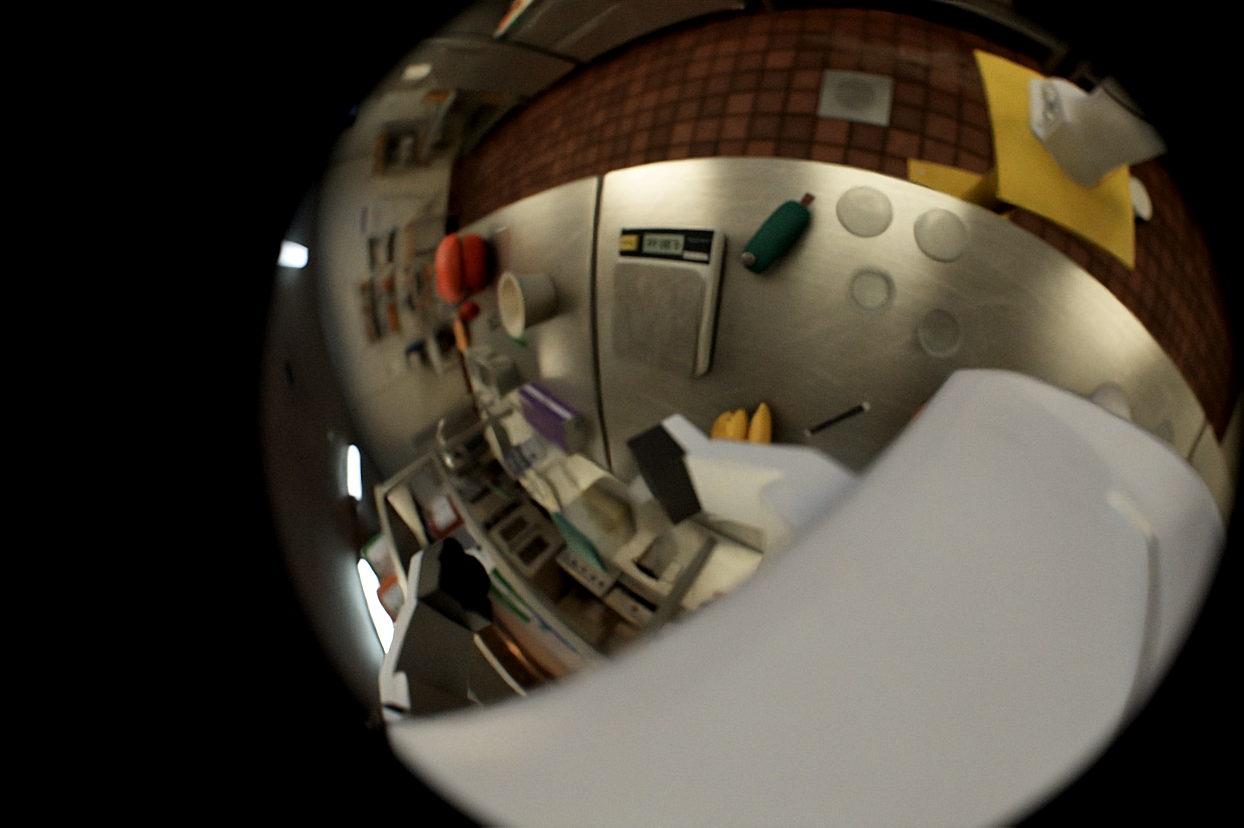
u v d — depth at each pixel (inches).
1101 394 7.59
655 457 2.12
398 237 56.41
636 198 14.64
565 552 87.25
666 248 14.13
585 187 15.41
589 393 25.05
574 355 23.69
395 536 12.89
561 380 26.46
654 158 43.04
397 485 17.58
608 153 45.07
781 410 17.54
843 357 14.59
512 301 20.69
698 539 28.40
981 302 10.26
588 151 46.05
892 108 24.37
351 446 46.37
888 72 20.00
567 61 22.93
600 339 21.30
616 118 39.57
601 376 23.18
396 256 61.33
